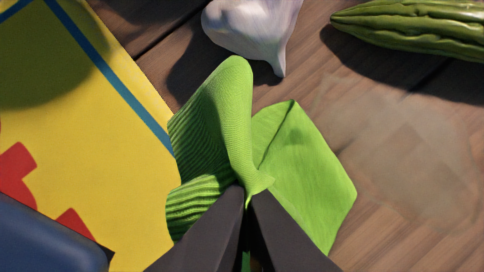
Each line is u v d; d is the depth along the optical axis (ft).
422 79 1.072
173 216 0.406
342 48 1.093
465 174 1.014
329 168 0.993
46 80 1.101
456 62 1.072
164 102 1.081
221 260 0.287
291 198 1.010
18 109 1.091
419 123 1.044
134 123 1.065
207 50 1.110
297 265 0.280
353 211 1.011
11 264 0.890
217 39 1.006
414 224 0.998
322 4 1.120
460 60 1.072
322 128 1.052
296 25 1.112
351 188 0.991
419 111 1.050
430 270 0.976
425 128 1.040
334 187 0.991
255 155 1.038
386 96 1.061
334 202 0.994
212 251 0.293
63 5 1.141
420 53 1.081
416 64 1.076
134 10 1.142
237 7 0.937
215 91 0.462
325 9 1.117
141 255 1.004
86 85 1.091
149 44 1.125
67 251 0.897
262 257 0.319
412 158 1.027
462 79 1.062
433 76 1.071
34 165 1.060
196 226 0.322
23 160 1.064
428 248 0.986
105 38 1.116
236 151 0.398
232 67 0.468
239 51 1.023
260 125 1.053
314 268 0.277
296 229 0.321
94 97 1.084
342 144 1.042
